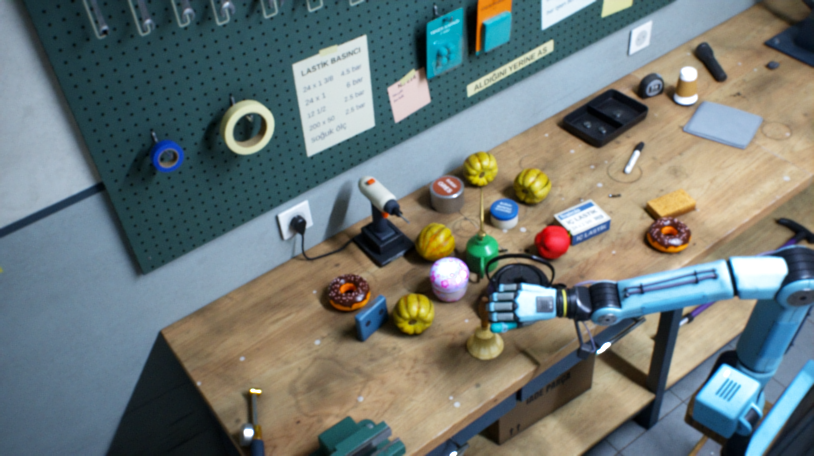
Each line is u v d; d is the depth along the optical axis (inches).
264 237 81.14
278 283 82.46
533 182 85.57
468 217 87.16
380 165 85.52
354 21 72.33
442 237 80.72
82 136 63.82
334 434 66.45
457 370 73.46
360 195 86.15
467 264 81.91
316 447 69.00
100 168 65.15
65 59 58.80
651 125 95.75
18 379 72.57
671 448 104.81
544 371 77.73
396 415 70.63
